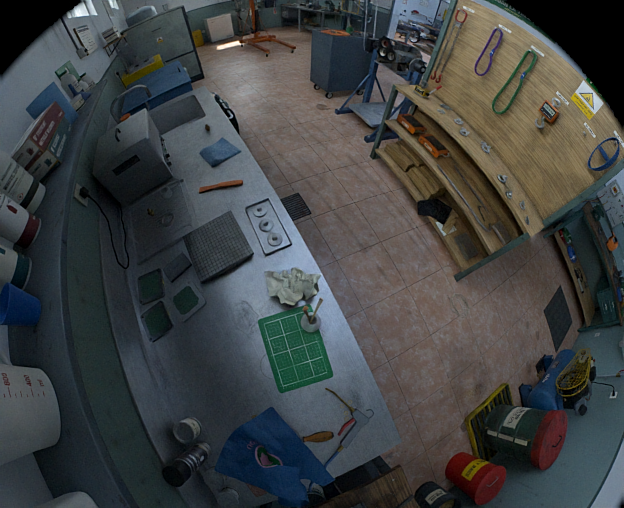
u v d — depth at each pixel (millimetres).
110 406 460
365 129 1977
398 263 1691
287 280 766
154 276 772
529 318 1596
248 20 2631
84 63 388
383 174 1850
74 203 523
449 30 431
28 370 166
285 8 2302
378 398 707
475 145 935
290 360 729
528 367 1512
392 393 1526
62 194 253
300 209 1774
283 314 754
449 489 1351
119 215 844
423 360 1561
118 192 753
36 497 125
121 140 613
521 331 1576
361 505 672
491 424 1291
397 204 1788
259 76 2264
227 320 757
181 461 510
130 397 560
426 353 1569
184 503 503
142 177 766
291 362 728
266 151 1909
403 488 694
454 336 1586
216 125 938
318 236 1733
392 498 687
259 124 1998
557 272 1688
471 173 1246
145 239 765
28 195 214
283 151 1905
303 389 716
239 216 824
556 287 1653
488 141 927
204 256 759
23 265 207
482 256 1557
